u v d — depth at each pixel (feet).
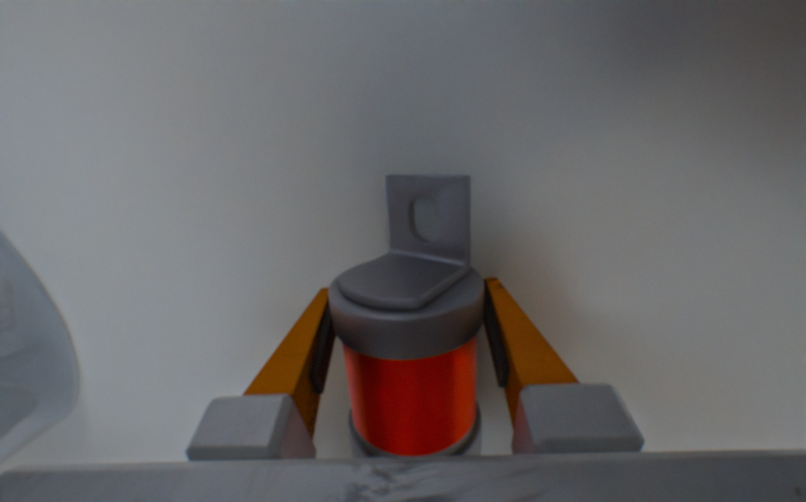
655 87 0.255
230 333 0.484
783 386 0.296
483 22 0.273
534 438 0.185
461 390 0.282
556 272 0.321
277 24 0.322
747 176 0.256
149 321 0.530
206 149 0.393
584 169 0.286
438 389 0.267
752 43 0.232
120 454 0.706
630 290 0.307
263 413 0.208
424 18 0.285
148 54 0.374
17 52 0.429
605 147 0.277
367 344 0.252
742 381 0.304
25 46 0.422
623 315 0.316
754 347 0.292
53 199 0.502
